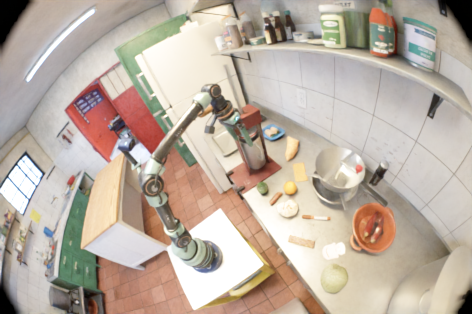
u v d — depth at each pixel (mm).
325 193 654
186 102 1108
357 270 391
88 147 2226
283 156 891
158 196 372
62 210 1590
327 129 729
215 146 1160
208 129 434
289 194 691
